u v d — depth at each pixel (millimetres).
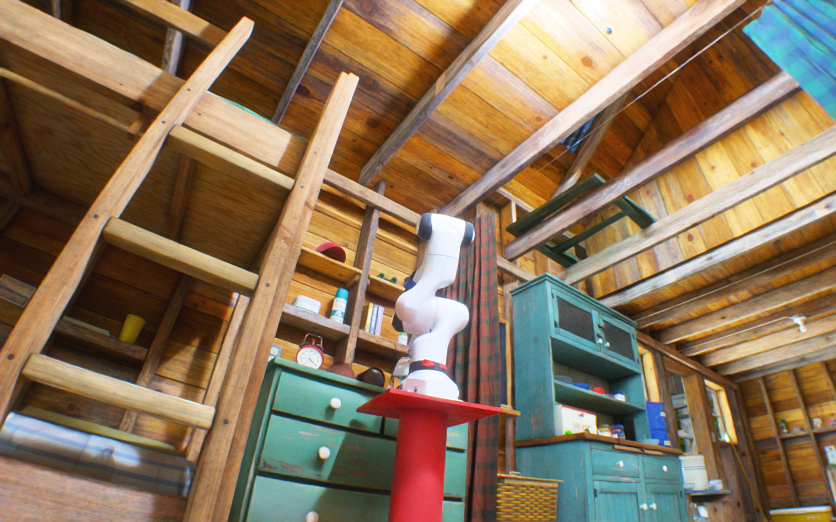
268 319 815
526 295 2596
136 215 1388
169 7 1015
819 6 910
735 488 3717
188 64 1856
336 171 2449
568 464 1813
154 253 686
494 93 1882
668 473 2123
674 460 2240
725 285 2965
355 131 2171
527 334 2444
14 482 453
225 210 1313
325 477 1100
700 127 1813
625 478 1864
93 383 535
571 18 1519
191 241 1505
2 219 1262
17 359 480
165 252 692
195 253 726
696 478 2676
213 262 740
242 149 961
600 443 1866
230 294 1772
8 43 705
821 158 1701
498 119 2010
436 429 1055
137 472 592
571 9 1487
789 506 3787
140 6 955
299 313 1778
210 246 1522
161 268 1632
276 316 828
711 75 3097
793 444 4041
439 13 1576
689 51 3365
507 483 1541
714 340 3855
